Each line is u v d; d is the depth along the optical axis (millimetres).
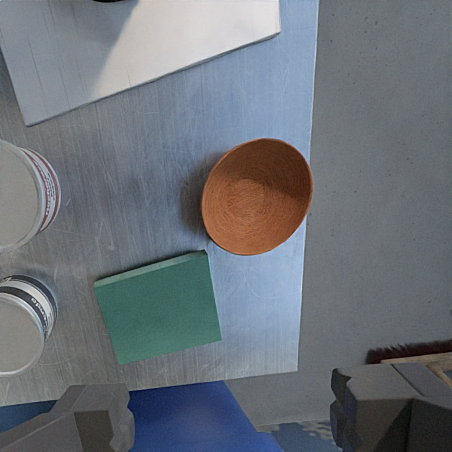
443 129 1108
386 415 68
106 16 400
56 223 509
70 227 510
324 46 1046
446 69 1046
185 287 500
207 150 456
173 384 607
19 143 469
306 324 1410
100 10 398
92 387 96
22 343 471
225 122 442
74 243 519
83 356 598
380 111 1101
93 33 407
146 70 418
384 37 1027
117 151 465
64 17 403
